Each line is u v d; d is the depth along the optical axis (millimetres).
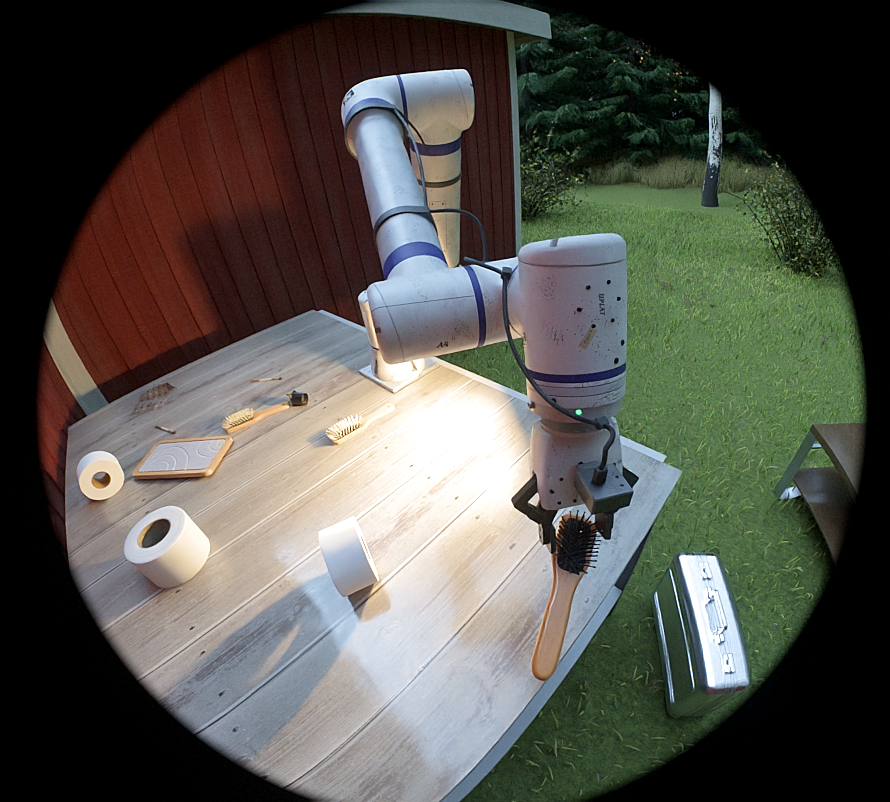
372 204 503
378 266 3011
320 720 508
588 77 8531
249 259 2298
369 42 2172
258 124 1986
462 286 400
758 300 3265
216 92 1727
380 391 1240
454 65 2689
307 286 2657
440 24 2413
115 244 1723
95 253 1658
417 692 535
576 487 368
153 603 681
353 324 1746
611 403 341
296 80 2004
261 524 837
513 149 3502
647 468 844
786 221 4054
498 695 520
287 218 2355
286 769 444
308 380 1356
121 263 1786
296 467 983
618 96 8032
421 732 488
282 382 1368
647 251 4692
